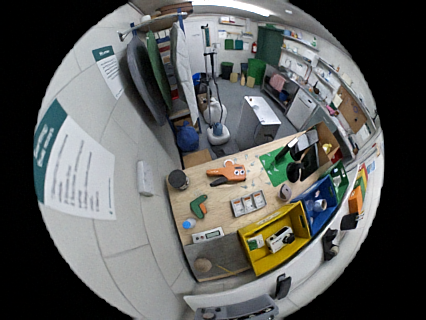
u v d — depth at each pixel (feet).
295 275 0.397
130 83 1.436
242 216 1.789
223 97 7.772
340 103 2.293
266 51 6.346
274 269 0.942
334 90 2.354
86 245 0.194
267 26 3.237
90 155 0.554
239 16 3.157
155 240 1.074
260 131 3.139
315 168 1.212
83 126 0.471
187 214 1.870
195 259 1.361
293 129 6.094
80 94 0.350
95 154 0.622
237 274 1.250
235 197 1.960
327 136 1.958
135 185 1.195
